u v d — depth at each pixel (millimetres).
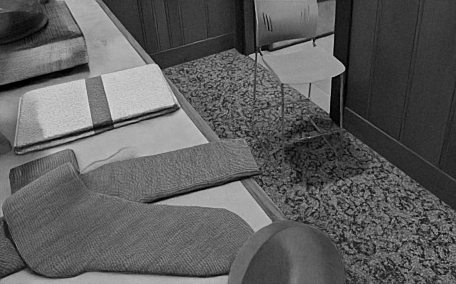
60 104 562
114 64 705
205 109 2136
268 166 1725
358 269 1284
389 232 1404
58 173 404
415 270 1273
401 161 1657
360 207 1508
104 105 556
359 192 1574
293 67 1576
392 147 1682
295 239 321
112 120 528
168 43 2531
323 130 1936
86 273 347
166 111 559
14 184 437
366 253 1334
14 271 351
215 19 2653
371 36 1639
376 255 1326
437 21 1354
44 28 684
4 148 492
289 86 2317
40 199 386
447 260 1300
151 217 390
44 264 347
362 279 1253
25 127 517
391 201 1528
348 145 1830
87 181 426
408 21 1459
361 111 1809
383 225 1431
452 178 1459
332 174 1668
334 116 1970
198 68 2557
